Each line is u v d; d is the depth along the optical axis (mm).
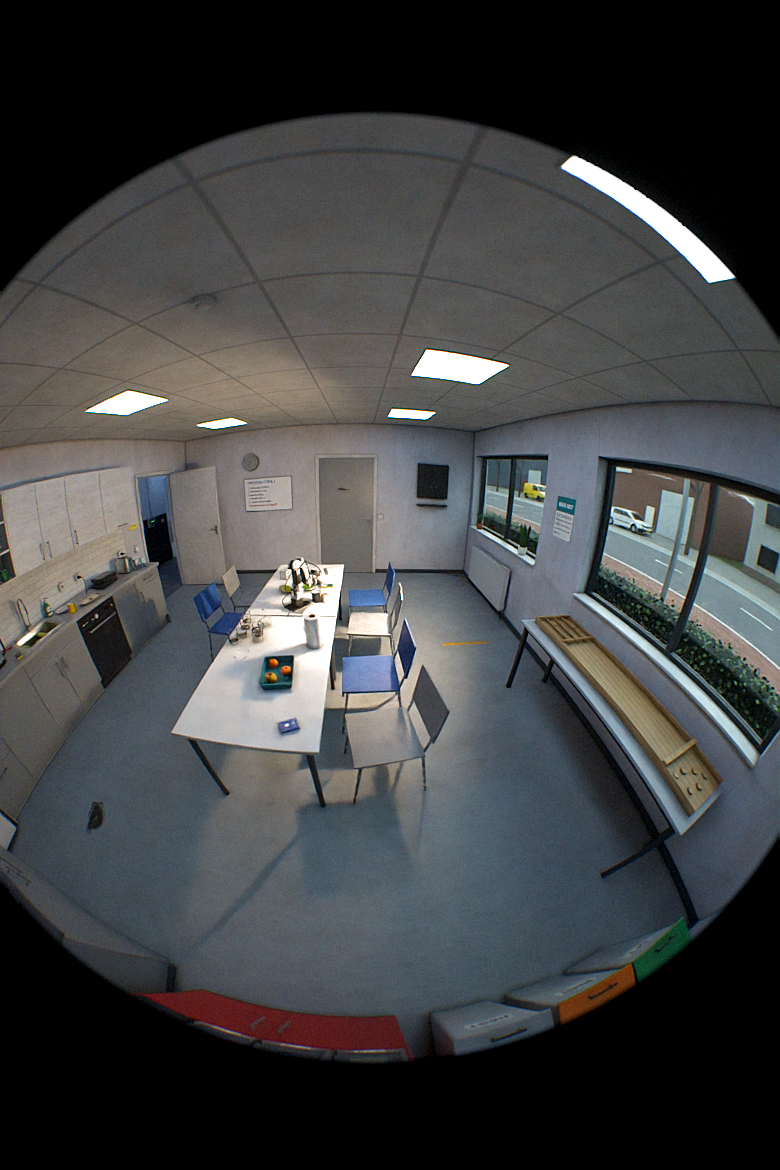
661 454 1143
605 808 1189
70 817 774
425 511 5038
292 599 2440
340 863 1134
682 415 858
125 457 2768
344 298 803
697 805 464
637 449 1357
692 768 656
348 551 5272
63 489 1607
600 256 236
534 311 702
